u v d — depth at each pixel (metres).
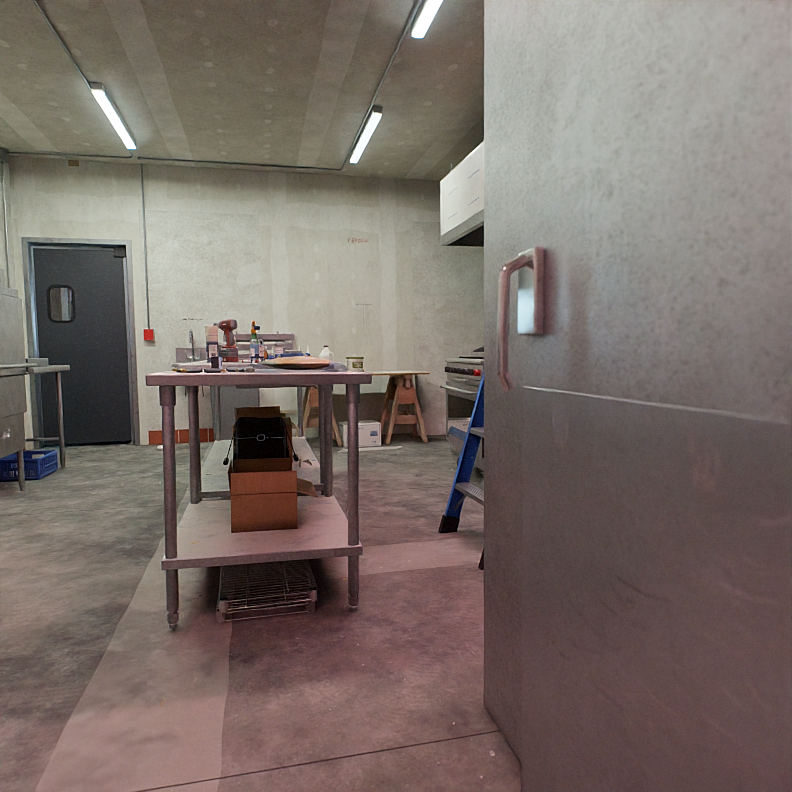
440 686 1.705
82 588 2.444
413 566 2.649
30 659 1.881
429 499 3.828
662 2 0.746
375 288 6.670
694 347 0.709
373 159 5.962
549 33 1.028
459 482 3.141
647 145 0.783
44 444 6.056
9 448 3.947
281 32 3.565
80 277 6.038
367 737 1.484
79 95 4.405
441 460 5.164
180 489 4.184
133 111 4.709
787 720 0.594
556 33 1.005
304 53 3.820
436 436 6.586
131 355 6.124
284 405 6.533
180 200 6.134
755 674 0.631
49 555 2.847
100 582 2.506
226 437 6.107
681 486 0.734
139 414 6.195
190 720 1.560
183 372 2.128
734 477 0.652
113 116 4.630
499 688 1.496
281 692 1.684
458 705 1.613
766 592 0.615
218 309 6.296
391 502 3.764
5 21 3.414
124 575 2.581
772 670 0.610
